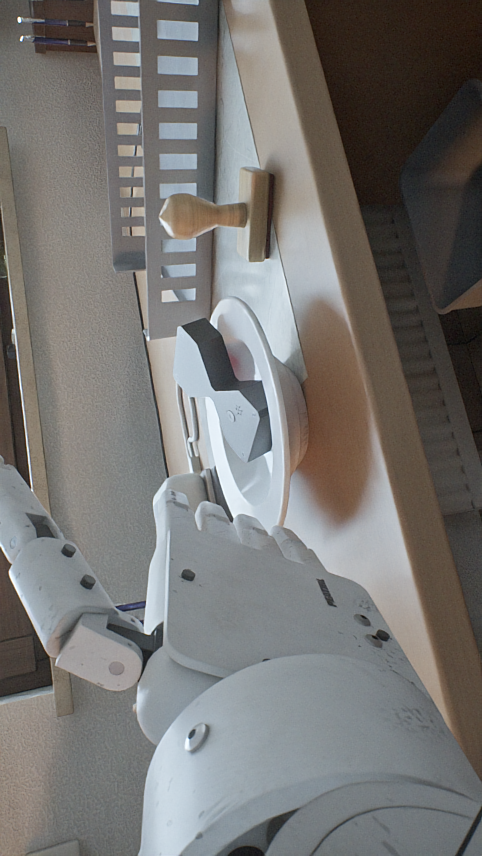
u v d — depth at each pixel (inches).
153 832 4.50
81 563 7.04
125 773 39.22
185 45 19.41
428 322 48.78
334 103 37.10
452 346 54.37
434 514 12.73
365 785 3.65
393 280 49.39
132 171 37.80
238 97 18.64
